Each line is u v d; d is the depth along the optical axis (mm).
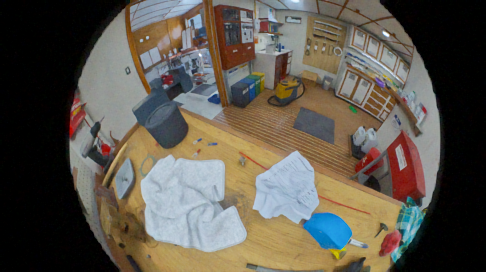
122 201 149
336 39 1452
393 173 342
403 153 277
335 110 1846
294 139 1424
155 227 132
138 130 350
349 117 1729
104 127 327
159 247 109
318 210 177
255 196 206
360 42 991
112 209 64
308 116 1706
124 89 433
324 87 2383
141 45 1601
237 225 168
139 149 281
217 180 224
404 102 338
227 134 308
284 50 2145
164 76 2650
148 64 2357
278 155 263
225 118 1716
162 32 2011
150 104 286
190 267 98
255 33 1576
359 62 1488
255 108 1849
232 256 130
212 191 196
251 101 1988
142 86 600
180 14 1915
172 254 109
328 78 2120
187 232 125
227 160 258
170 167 209
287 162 249
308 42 1922
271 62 1803
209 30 885
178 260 103
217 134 309
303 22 1549
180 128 279
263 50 1966
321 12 1024
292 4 1032
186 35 2094
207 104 2009
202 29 2587
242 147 280
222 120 1690
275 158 258
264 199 197
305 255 122
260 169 242
